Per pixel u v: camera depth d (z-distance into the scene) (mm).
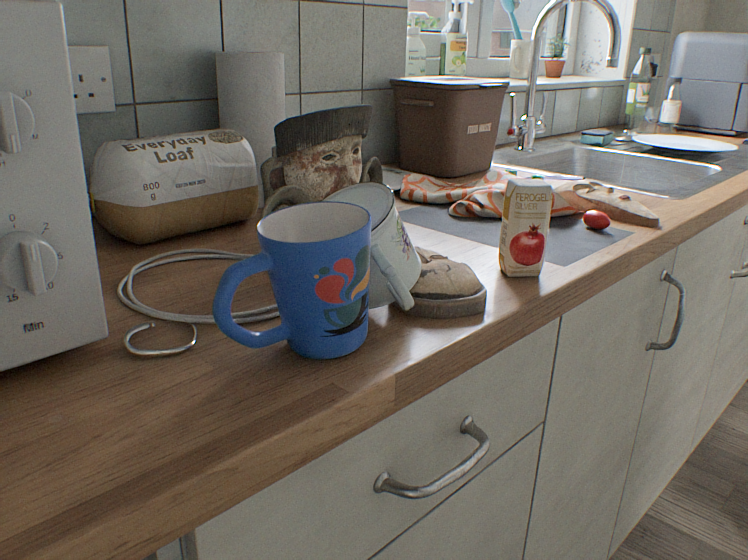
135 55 848
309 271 455
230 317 464
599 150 1560
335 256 452
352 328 494
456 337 547
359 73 1159
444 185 1068
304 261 450
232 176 808
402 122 1184
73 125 432
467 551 733
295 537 484
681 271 1065
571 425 872
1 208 413
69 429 405
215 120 968
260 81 875
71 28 778
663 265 979
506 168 1281
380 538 579
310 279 458
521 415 735
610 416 995
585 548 1115
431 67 1581
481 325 571
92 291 476
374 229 533
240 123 893
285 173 745
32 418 415
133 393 449
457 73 1535
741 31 2354
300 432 421
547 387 769
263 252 467
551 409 799
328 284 462
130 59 846
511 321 601
